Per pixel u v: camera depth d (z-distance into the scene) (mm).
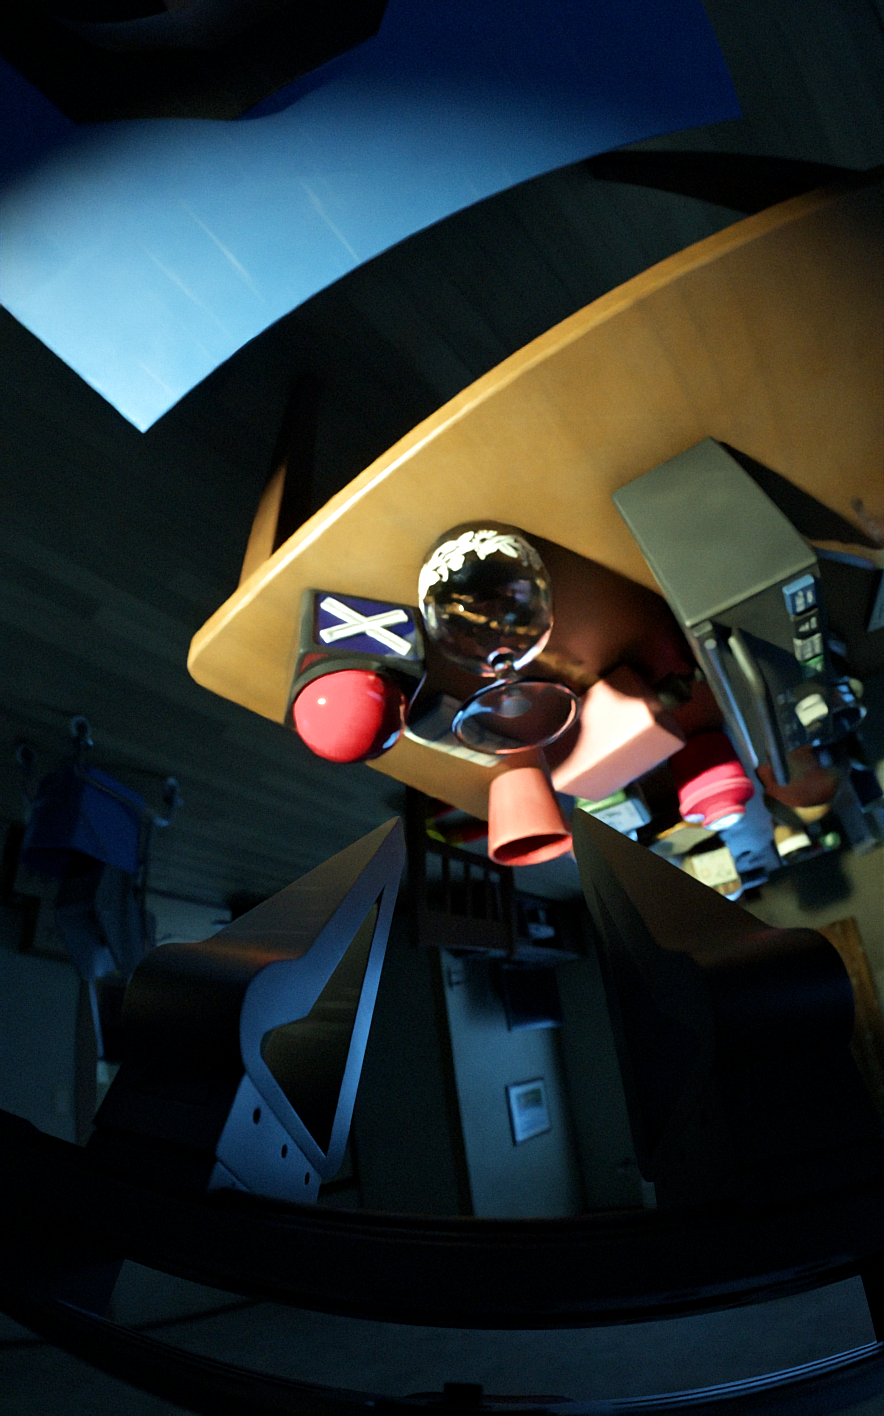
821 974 53
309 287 231
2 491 817
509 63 124
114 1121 52
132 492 912
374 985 109
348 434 901
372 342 751
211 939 82
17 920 2095
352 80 129
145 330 230
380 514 339
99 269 189
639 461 318
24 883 1939
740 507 267
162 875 2645
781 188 227
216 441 863
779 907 3168
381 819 2347
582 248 622
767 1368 909
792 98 322
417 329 740
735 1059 52
